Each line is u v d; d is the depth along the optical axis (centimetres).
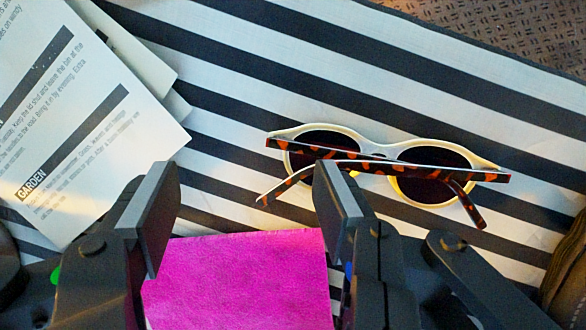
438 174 14.5
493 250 18.4
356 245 6.9
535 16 79.1
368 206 9.1
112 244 6.3
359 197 9.5
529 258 18.4
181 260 20.4
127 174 17.6
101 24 14.9
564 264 16.4
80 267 5.7
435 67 14.8
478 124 15.6
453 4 79.8
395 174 14.5
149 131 16.4
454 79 14.9
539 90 14.7
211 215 19.5
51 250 22.0
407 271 7.1
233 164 17.9
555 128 15.3
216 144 17.5
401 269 6.4
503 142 15.9
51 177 18.1
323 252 19.0
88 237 6.4
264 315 20.4
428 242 7.2
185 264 20.5
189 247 19.9
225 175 18.2
